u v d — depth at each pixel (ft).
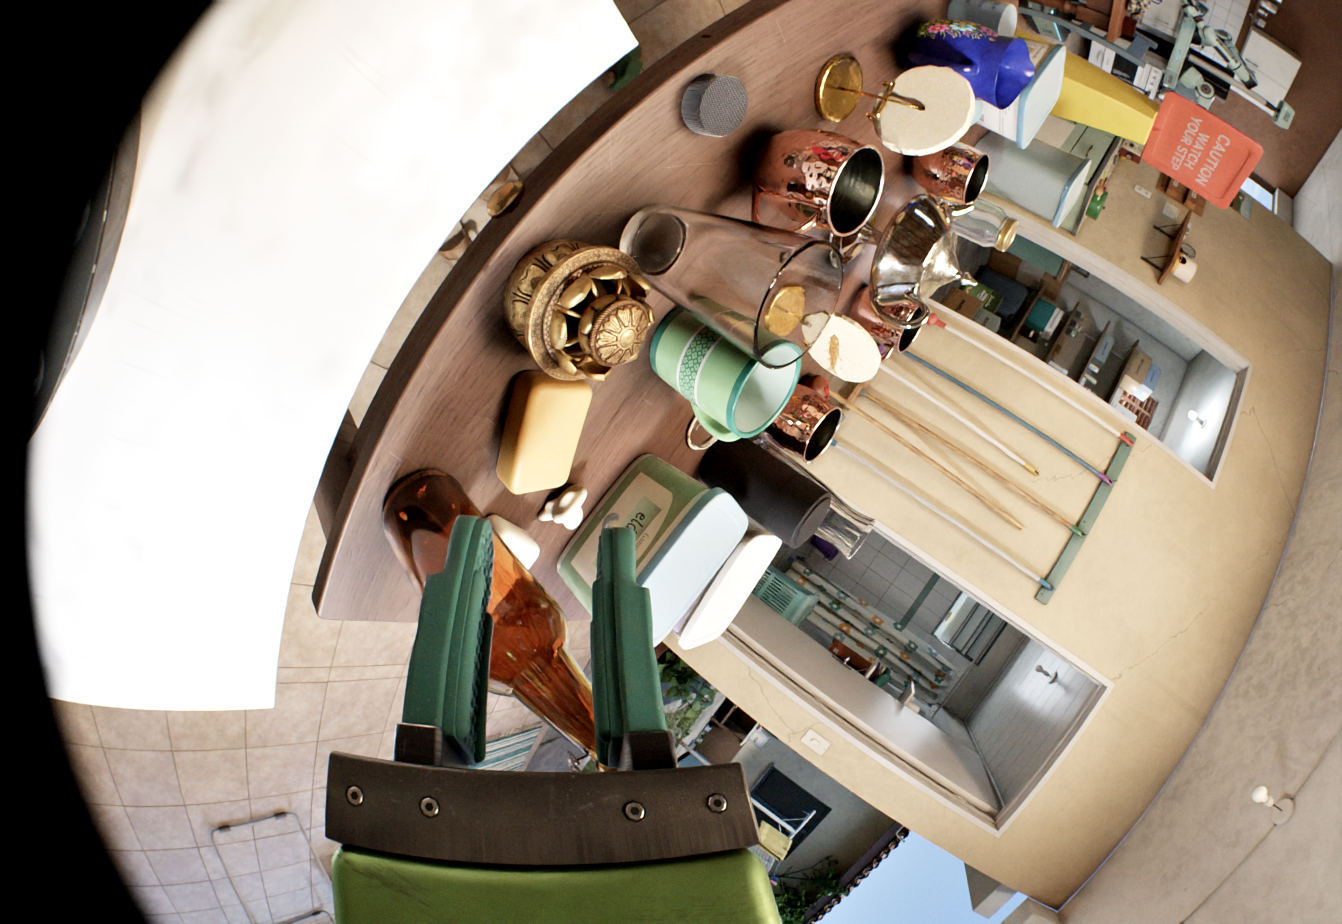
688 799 0.285
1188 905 3.089
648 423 1.501
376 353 2.256
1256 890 2.337
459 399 0.850
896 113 1.109
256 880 1.619
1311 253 5.878
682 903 0.227
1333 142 5.032
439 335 0.725
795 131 1.033
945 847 5.839
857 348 1.607
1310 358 5.699
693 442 1.801
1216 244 6.482
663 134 0.849
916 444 7.028
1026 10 3.648
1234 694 5.014
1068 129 6.100
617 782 0.273
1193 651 5.593
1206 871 3.261
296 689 2.445
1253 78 3.184
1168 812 4.754
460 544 0.375
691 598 1.755
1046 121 6.211
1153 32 4.386
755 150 1.100
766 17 0.765
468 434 0.921
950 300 12.545
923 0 1.036
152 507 0.237
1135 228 6.895
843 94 1.151
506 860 0.202
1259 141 7.643
